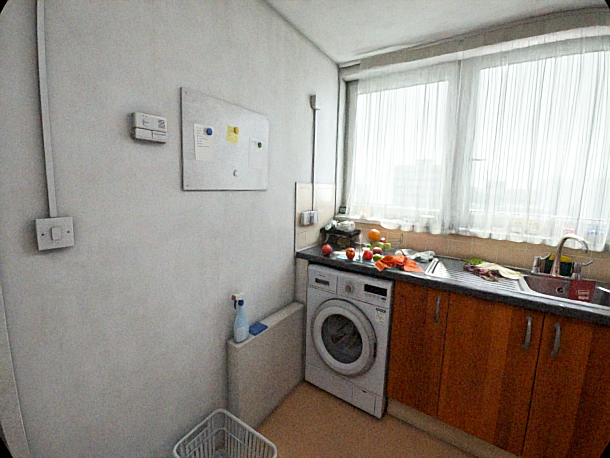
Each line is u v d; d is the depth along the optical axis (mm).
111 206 923
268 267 1688
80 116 827
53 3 744
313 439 1514
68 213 823
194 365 1275
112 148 909
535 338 1197
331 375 1819
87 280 881
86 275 878
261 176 1544
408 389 1559
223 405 1459
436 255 1929
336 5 1468
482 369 1330
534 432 1226
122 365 997
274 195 1677
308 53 1850
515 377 1253
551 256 1533
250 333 1518
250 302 1575
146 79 981
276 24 1549
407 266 1615
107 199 911
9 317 729
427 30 1665
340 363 1734
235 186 1385
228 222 1381
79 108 823
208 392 1362
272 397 1686
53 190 777
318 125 2046
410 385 1550
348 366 1691
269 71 1536
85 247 869
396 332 1573
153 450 1131
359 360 1640
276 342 1672
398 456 1427
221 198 1329
